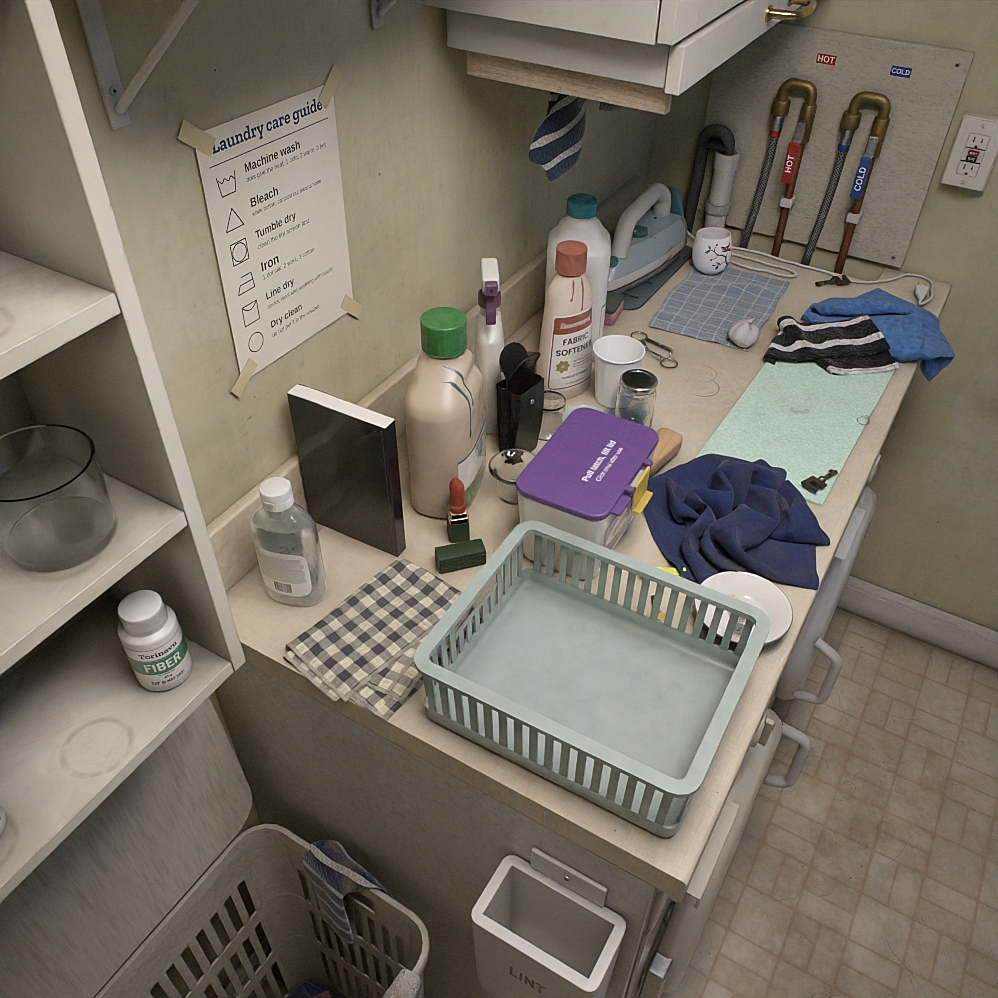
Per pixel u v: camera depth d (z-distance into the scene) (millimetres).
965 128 1520
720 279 1712
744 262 1767
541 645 1045
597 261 1364
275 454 1119
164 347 899
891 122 1592
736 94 1700
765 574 1119
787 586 1123
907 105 1564
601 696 992
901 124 1586
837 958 1670
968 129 1519
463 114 1216
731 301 1650
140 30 752
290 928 1443
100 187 568
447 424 1094
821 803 1904
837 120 1636
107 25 725
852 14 1540
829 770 1963
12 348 555
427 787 1015
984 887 1774
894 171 1636
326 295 1091
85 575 689
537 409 1257
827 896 1756
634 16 940
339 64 973
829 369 1463
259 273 976
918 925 1717
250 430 1061
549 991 947
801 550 1165
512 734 955
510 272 1505
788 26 1588
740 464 1215
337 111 997
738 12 1071
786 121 1682
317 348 1118
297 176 974
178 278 883
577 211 1358
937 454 1935
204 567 792
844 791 1926
